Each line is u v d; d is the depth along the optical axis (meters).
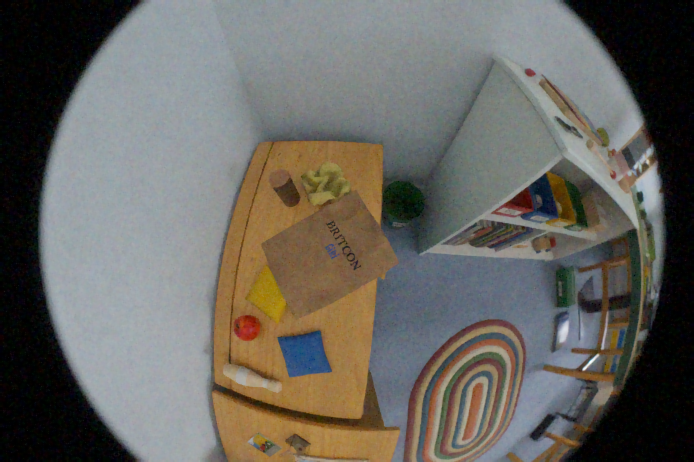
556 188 0.497
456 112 0.488
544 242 0.841
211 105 0.336
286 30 0.278
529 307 0.844
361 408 0.356
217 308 0.430
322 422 0.356
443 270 0.937
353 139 0.694
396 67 0.384
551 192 0.430
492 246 0.848
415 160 0.769
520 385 0.667
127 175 0.162
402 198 0.979
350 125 0.625
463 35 0.237
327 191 0.508
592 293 0.782
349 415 0.349
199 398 0.285
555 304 0.826
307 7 0.219
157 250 0.258
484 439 0.544
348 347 0.410
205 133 0.351
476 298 0.886
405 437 0.639
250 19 0.221
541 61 0.181
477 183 0.454
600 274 0.836
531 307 0.842
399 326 0.858
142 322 0.191
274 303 0.418
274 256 0.472
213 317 0.441
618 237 0.787
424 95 0.458
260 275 0.439
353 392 0.372
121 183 0.151
